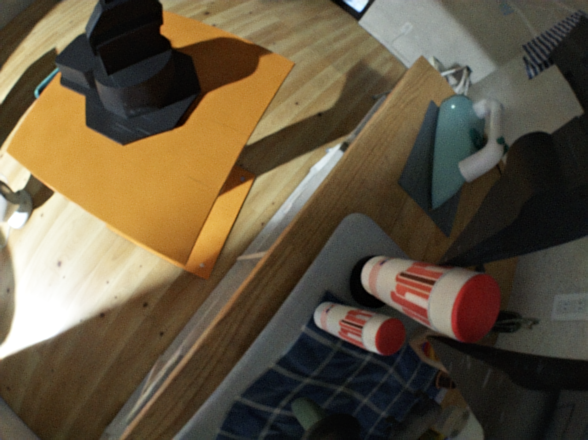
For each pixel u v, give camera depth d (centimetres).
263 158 122.2
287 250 28.8
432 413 21.3
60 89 27.5
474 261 8.9
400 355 27.5
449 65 157.7
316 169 124.2
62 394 62.9
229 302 26.8
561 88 54.7
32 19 76.3
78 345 74.8
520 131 76.1
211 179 34.6
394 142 38.2
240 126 37.6
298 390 22.6
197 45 37.8
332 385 23.9
